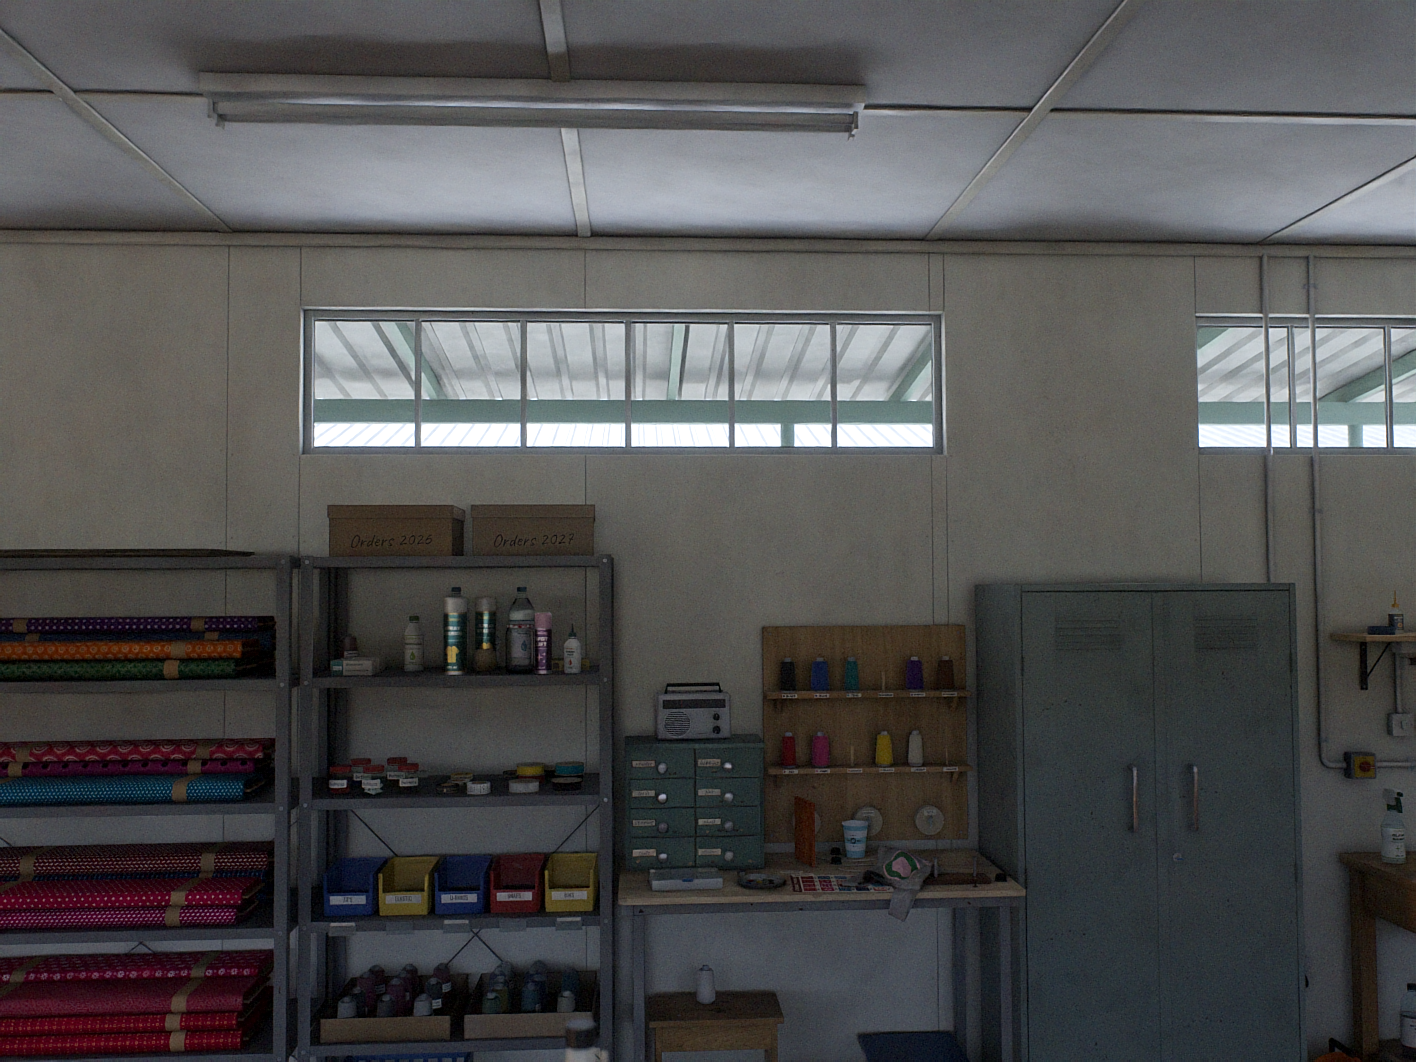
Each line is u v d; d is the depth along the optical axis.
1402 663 4.318
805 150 3.468
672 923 4.241
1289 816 3.916
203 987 3.741
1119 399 4.415
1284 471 4.443
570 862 4.047
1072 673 3.890
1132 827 3.866
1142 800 3.888
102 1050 3.628
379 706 4.207
